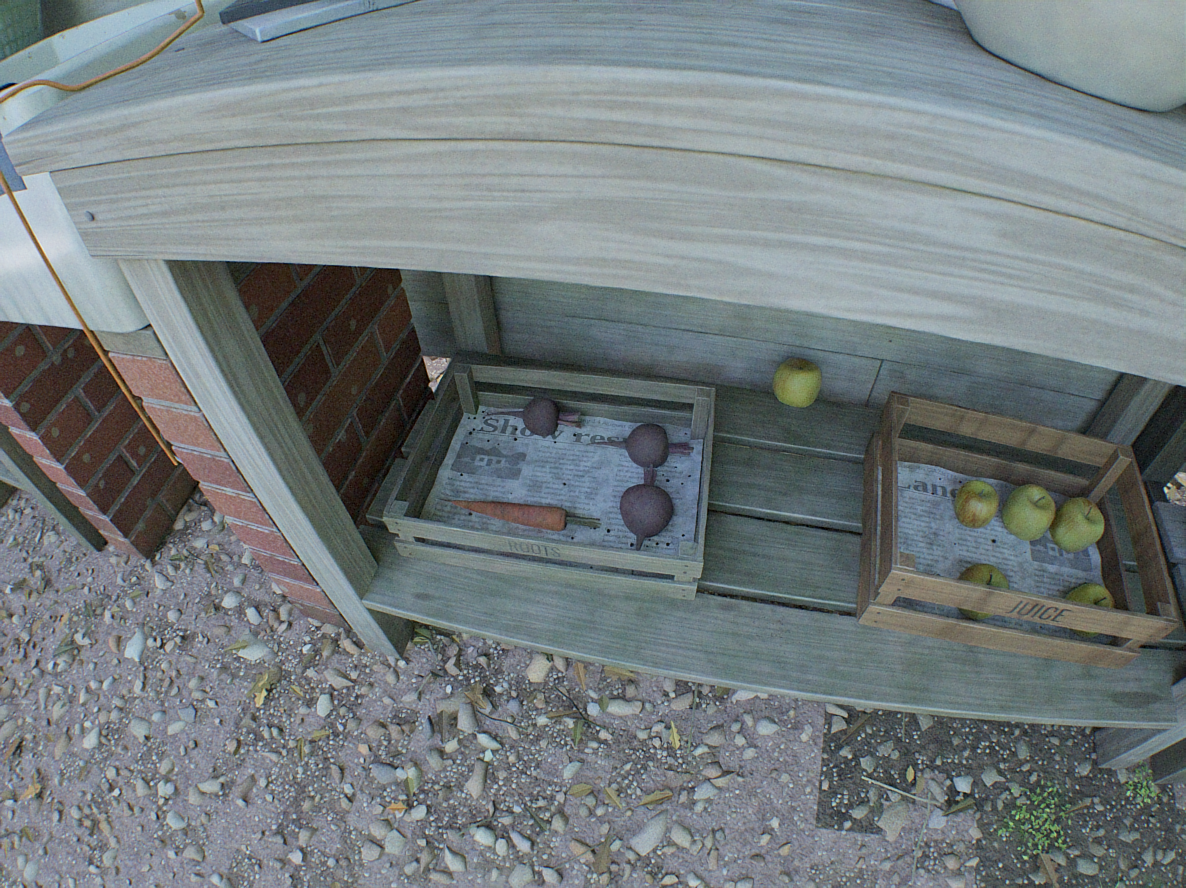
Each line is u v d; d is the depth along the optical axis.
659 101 0.238
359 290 0.866
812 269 0.283
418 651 0.971
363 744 0.859
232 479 0.684
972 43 0.301
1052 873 0.643
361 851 0.755
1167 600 0.583
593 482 0.916
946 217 0.244
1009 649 0.691
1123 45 0.203
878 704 0.681
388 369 0.989
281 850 0.748
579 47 0.259
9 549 1.085
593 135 0.256
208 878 0.708
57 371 0.826
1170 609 0.570
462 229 0.314
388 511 0.781
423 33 0.305
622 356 1.182
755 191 0.262
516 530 0.865
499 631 0.772
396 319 0.987
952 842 0.713
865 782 0.790
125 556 1.085
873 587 0.725
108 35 0.695
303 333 0.755
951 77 0.240
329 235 0.335
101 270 0.458
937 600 0.661
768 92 0.224
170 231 0.358
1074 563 0.769
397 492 0.802
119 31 0.689
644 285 0.314
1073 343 0.267
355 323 0.871
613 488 0.908
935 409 0.824
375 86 0.257
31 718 0.844
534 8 0.335
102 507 0.953
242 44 0.361
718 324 1.073
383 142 0.285
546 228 0.303
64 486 0.928
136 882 0.687
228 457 0.656
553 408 0.947
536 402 0.951
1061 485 0.834
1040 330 0.268
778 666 0.723
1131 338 0.253
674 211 0.280
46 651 0.944
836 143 0.231
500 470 0.938
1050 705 0.645
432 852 0.754
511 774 0.837
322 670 0.947
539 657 0.952
